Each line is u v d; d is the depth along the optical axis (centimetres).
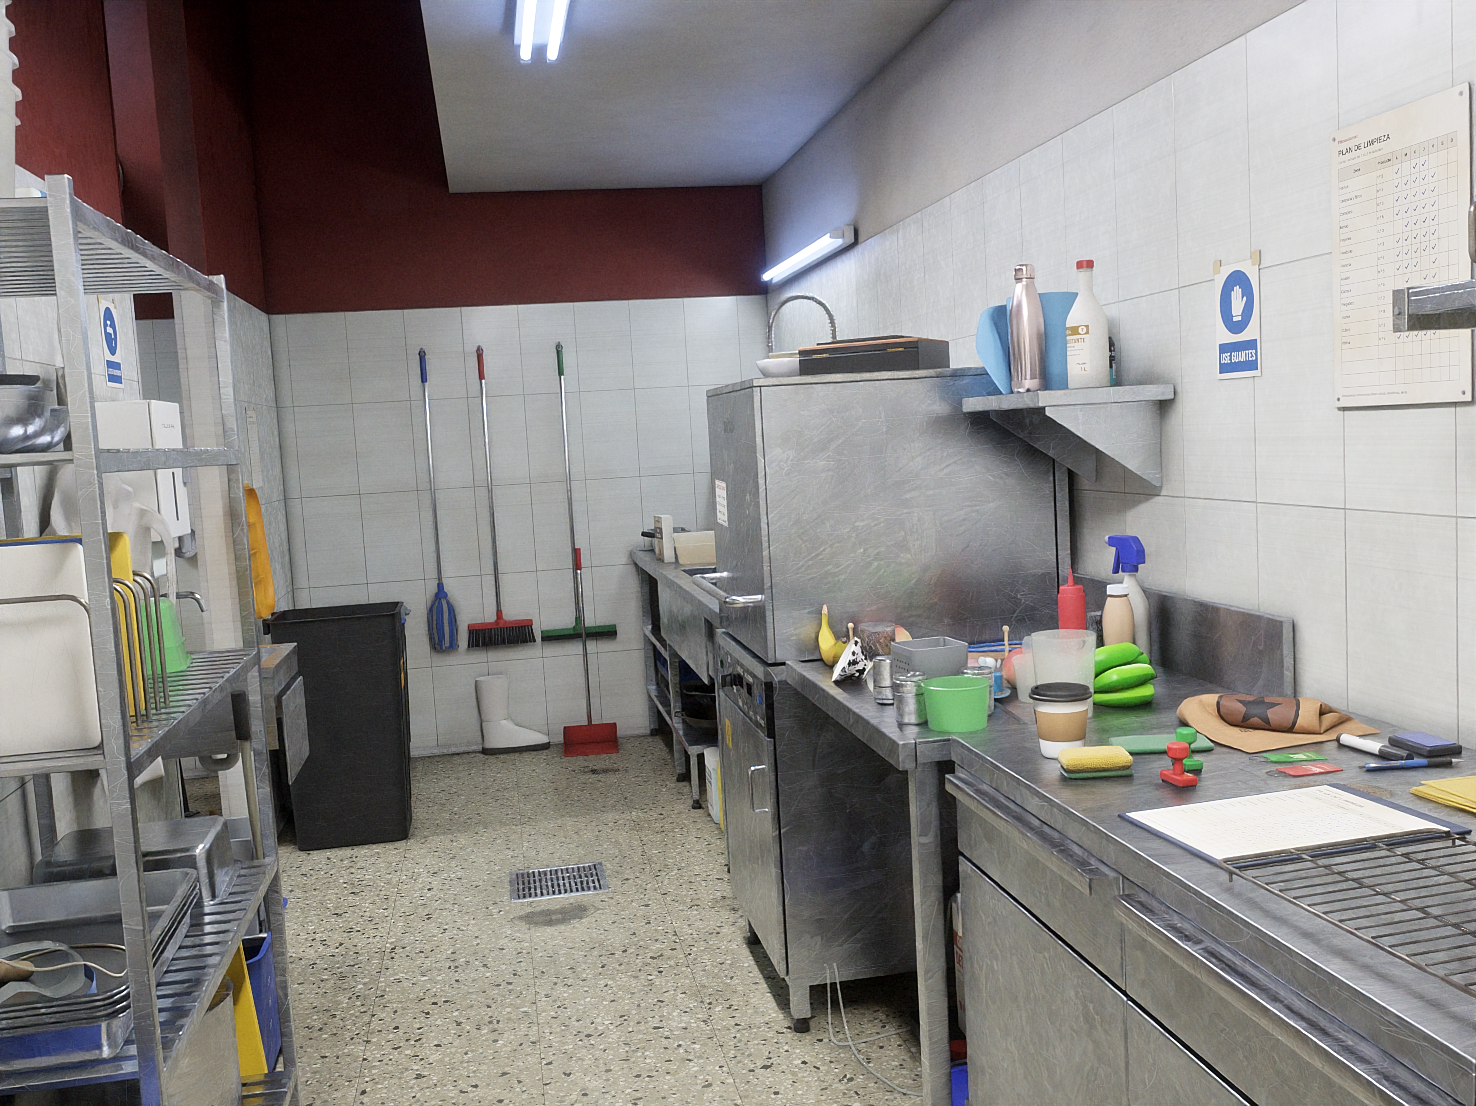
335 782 471.9
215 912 227.7
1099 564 299.3
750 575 310.0
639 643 625.8
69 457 161.8
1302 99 214.1
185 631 588.8
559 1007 329.7
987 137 346.8
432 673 609.8
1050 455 293.9
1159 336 265.1
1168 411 263.9
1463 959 112.9
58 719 171.2
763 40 389.8
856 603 299.7
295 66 578.2
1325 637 218.8
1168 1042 148.0
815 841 302.4
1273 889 132.2
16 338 264.3
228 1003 236.7
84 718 171.8
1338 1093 117.1
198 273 227.2
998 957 199.5
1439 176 183.7
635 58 400.7
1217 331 243.6
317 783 470.8
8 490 244.7
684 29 374.8
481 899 411.9
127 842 163.7
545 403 608.8
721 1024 315.0
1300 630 225.6
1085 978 168.9
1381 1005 109.9
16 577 168.9
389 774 475.0
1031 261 323.5
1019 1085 194.7
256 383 540.5
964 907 213.2
